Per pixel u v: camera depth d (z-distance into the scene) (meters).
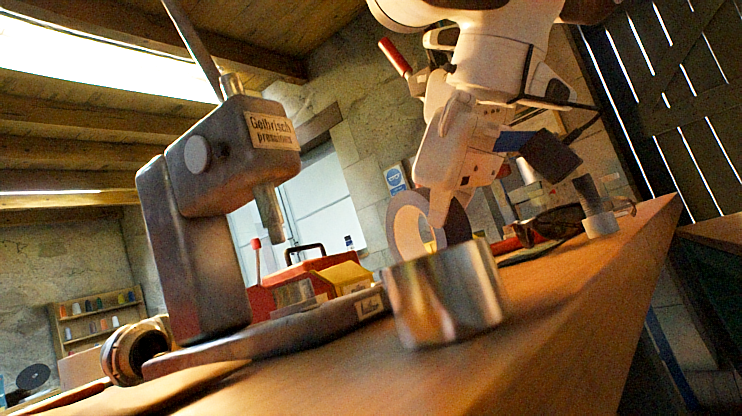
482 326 0.150
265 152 0.340
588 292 0.181
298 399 0.144
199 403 0.204
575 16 0.599
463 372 0.113
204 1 2.751
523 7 0.409
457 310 0.151
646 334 0.391
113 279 5.507
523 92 0.420
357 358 0.184
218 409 0.173
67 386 0.860
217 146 0.343
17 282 4.807
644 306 0.263
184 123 4.060
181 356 0.353
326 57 3.601
